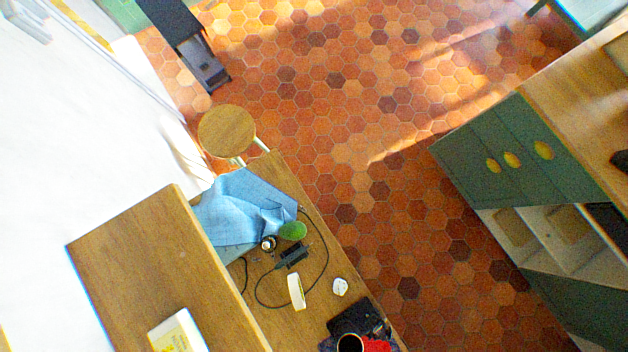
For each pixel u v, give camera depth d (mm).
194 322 406
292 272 822
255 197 863
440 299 1665
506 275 1702
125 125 911
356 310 780
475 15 2084
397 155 1843
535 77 952
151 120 1202
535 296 1682
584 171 933
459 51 2016
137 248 425
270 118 1875
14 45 609
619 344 1246
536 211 1353
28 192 422
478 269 1706
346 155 1834
